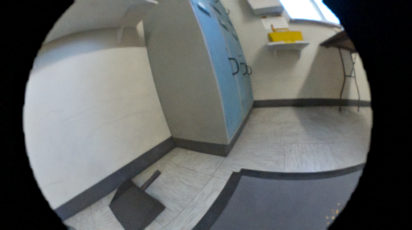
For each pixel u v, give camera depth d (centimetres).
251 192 28.0
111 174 37.7
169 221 22.6
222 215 22.5
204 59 38.4
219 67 43.1
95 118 35.0
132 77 50.1
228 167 45.1
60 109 18.9
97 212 18.6
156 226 20.1
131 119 51.0
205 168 48.4
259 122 80.4
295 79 78.0
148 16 41.5
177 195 34.8
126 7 21.4
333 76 41.4
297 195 17.4
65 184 13.6
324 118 46.1
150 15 40.5
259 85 106.6
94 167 31.3
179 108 57.3
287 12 40.6
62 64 15.1
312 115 58.6
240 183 33.7
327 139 29.2
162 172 50.7
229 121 49.3
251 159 45.3
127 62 46.2
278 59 80.8
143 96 56.6
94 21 17.1
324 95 58.8
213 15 45.1
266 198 23.1
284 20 50.3
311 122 51.1
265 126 71.2
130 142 49.8
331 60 35.1
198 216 24.1
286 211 14.5
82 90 28.4
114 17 24.0
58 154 15.7
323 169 18.3
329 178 12.5
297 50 61.4
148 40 50.2
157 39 46.3
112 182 36.9
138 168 51.2
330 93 51.7
